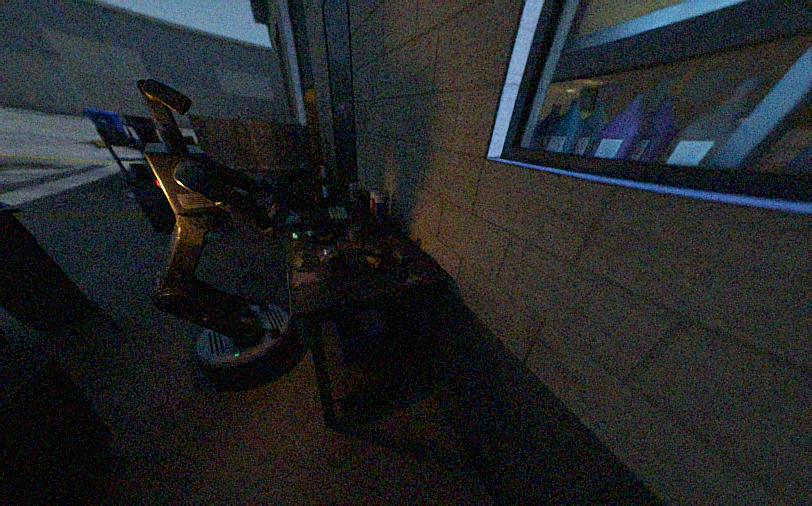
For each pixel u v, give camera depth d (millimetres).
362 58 1665
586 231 562
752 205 377
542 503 846
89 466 1057
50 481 931
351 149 2326
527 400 816
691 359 455
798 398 381
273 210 1184
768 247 372
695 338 445
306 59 5419
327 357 1452
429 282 1044
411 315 1637
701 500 492
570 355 649
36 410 892
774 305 377
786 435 397
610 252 528
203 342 1442
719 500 473
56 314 1630
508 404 902
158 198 2971
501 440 980
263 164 3165
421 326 1513
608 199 518
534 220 675
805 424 383
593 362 601
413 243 1376
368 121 1763
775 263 370
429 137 1080
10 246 1436
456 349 1171
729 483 456
